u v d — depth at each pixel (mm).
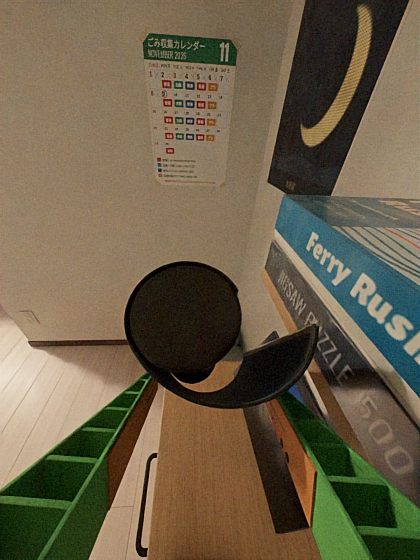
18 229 935
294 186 567
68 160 782
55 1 558
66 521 56
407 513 63
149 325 103
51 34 592
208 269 122
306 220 177
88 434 88
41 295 1175
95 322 1334
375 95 320
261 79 672
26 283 1119
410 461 93
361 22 346
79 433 88
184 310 108
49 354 1397
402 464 96
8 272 1071
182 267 121
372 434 112
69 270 1082
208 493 335
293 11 577
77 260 1048
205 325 104
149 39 607
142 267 1094
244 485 345
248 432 407
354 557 54
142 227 959
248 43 622
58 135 735
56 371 1301
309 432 98
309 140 496
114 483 82
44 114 698
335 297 140
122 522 810
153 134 746
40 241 976
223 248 1048
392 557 56
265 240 788
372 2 325
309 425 98
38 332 1365
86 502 65
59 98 676
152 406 1157
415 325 89
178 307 109
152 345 98
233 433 404
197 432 403
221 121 733
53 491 75
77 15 574
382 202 210
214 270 122
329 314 148
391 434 102
